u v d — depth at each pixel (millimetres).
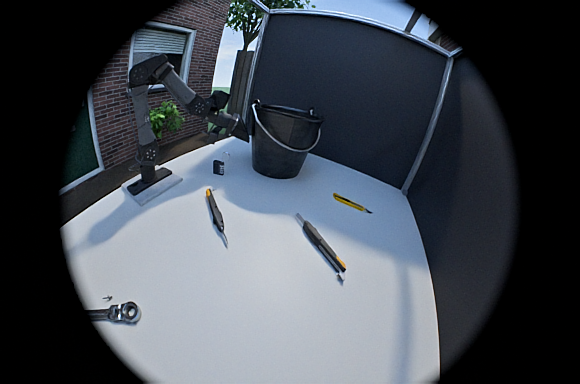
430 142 697
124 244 293
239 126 606
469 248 285
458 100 421
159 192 467
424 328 267
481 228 259
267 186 643
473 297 203
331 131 937
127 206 388
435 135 645
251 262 374
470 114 347
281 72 844
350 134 905
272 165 659
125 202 397
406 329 271
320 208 599
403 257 473
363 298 342
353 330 275
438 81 533
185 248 354
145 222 370
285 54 773
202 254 356
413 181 835
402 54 547
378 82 694
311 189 691
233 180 630
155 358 144
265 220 496
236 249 393
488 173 262
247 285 326
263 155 642
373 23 487
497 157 225
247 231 447
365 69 682
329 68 748
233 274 338
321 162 962
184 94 412
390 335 262
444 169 526
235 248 395
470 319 178
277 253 411
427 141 717
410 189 850
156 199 452
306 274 378
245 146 939
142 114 341
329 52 694
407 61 558
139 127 356
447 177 494
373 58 628
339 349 239
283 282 350
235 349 212
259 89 942
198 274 313
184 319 227
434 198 566
